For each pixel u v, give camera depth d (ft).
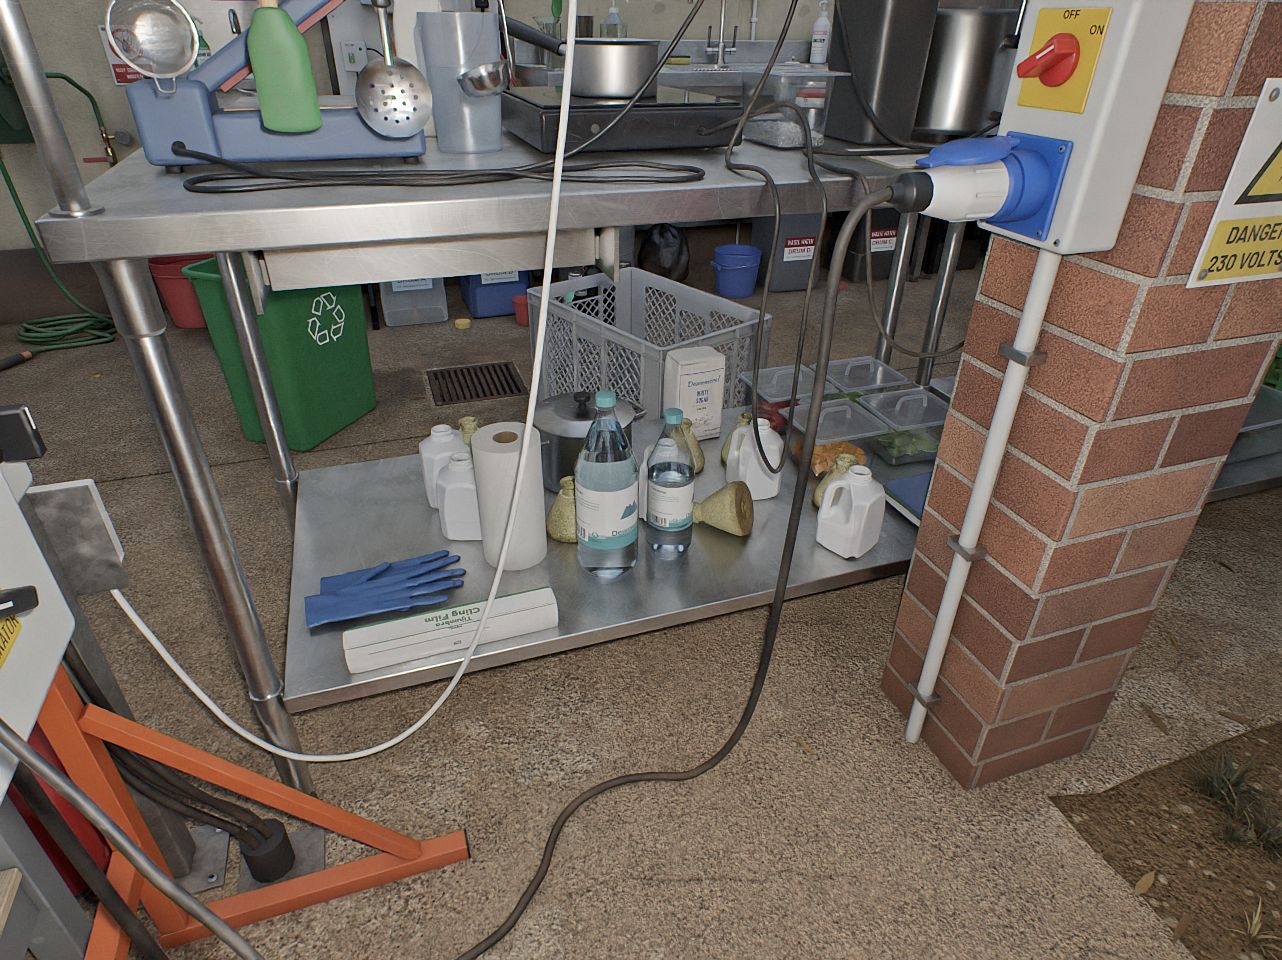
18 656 1.613
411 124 2.611
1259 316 2.906
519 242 3.439
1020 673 3.629
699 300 7.152
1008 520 3.429
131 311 2.499
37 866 2.896
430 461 4.625
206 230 2.391
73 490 2.709
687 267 11.416
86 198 2.309
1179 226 2.541
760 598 4.171
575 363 6.884
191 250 2.404
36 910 2.900
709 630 5.085
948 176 2.541
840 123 3.944
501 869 3.639
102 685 2.989
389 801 3.948
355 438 7.341
